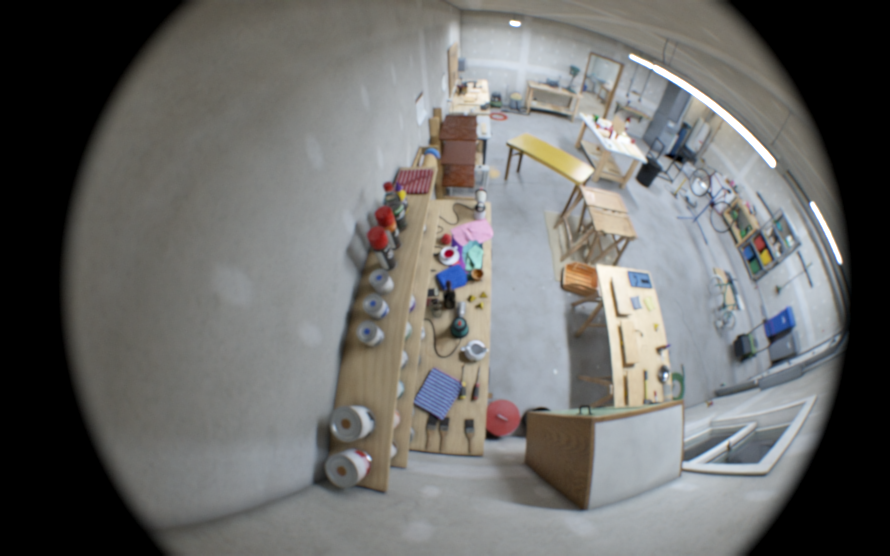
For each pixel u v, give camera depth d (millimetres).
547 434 830
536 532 348
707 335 2268
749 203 2577
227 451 234
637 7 302
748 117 918
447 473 849
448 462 1033
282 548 160
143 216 110
